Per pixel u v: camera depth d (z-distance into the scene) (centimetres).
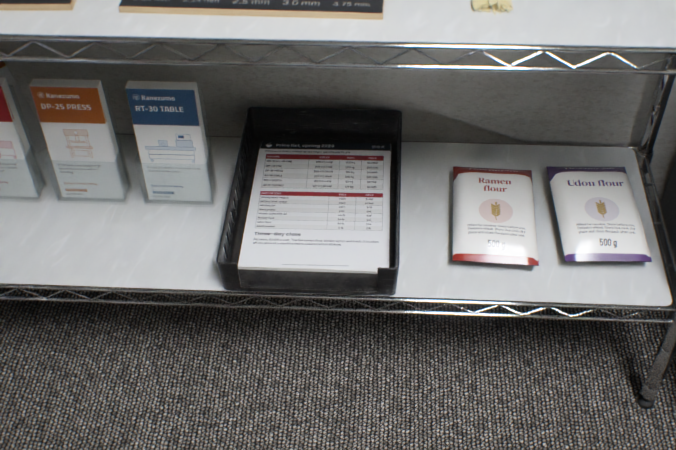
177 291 128.5
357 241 133.1
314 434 140.3
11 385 147.6
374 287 127.8
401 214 138.4
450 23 98.3
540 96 145.7
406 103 148.4
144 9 100.3
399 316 156.2
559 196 134.6
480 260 128.0
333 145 148.2
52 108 129.9
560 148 148.4
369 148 147.5
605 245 127.9
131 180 144.8
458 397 144.6
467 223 130.1
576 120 148.8
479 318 155.6
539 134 151.5
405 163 146.5
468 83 144.7
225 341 153.1
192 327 155.3
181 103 128.0
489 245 128.1
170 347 152.4
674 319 126.3
